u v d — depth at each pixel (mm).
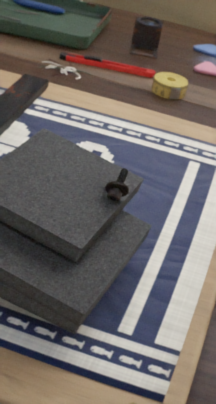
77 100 767
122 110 764
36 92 742
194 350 477
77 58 895
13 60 876
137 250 560
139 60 939
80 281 464
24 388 425
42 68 868
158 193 635
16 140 673
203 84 906
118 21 1058
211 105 856
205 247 577
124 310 499
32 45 926
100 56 929
